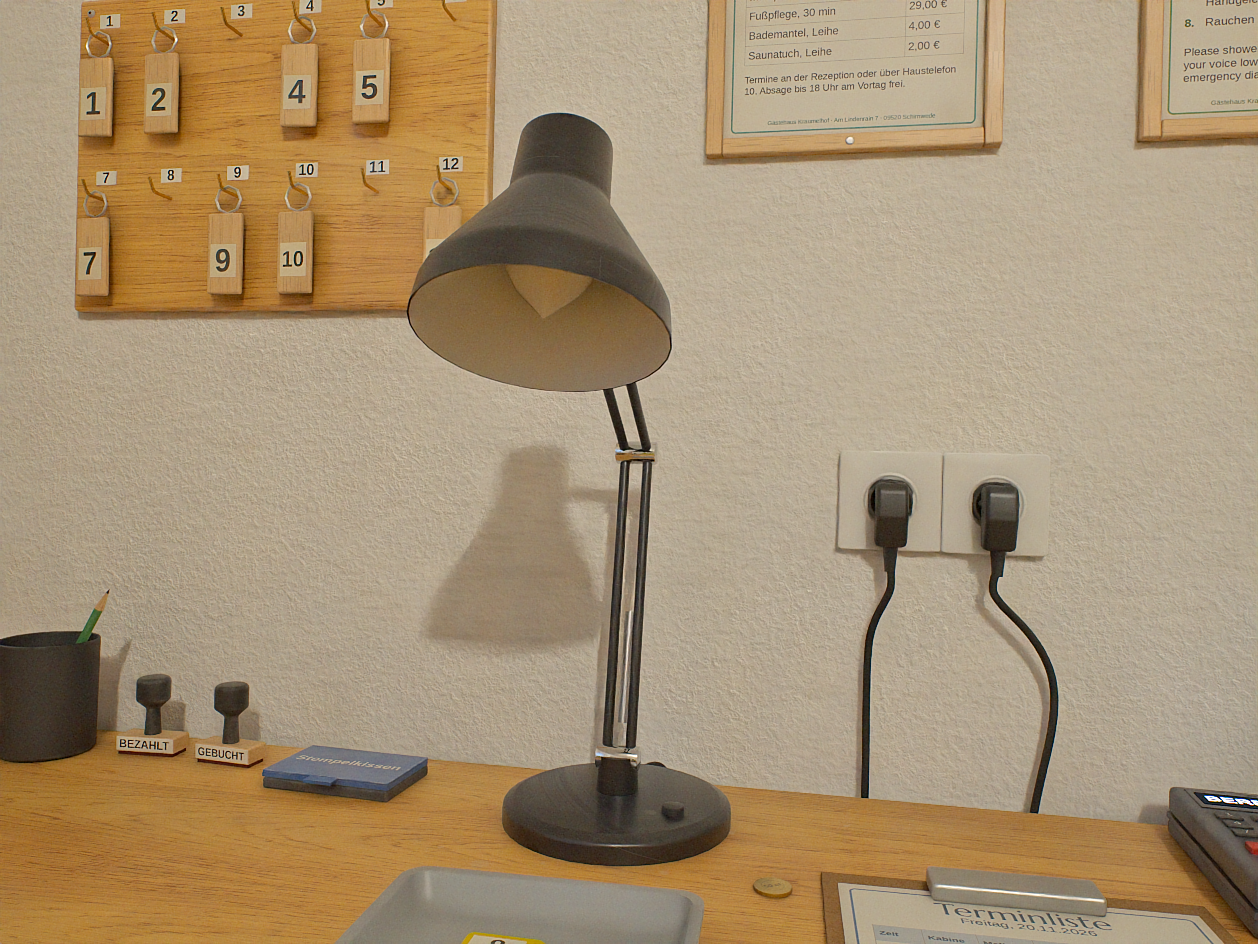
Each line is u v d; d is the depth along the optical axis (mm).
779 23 800
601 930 533
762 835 685
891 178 786
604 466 833
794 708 801
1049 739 744
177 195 898
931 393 780
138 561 923
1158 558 746
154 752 829
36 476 946
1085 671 756
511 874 559
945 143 766
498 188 852
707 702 815
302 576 889
